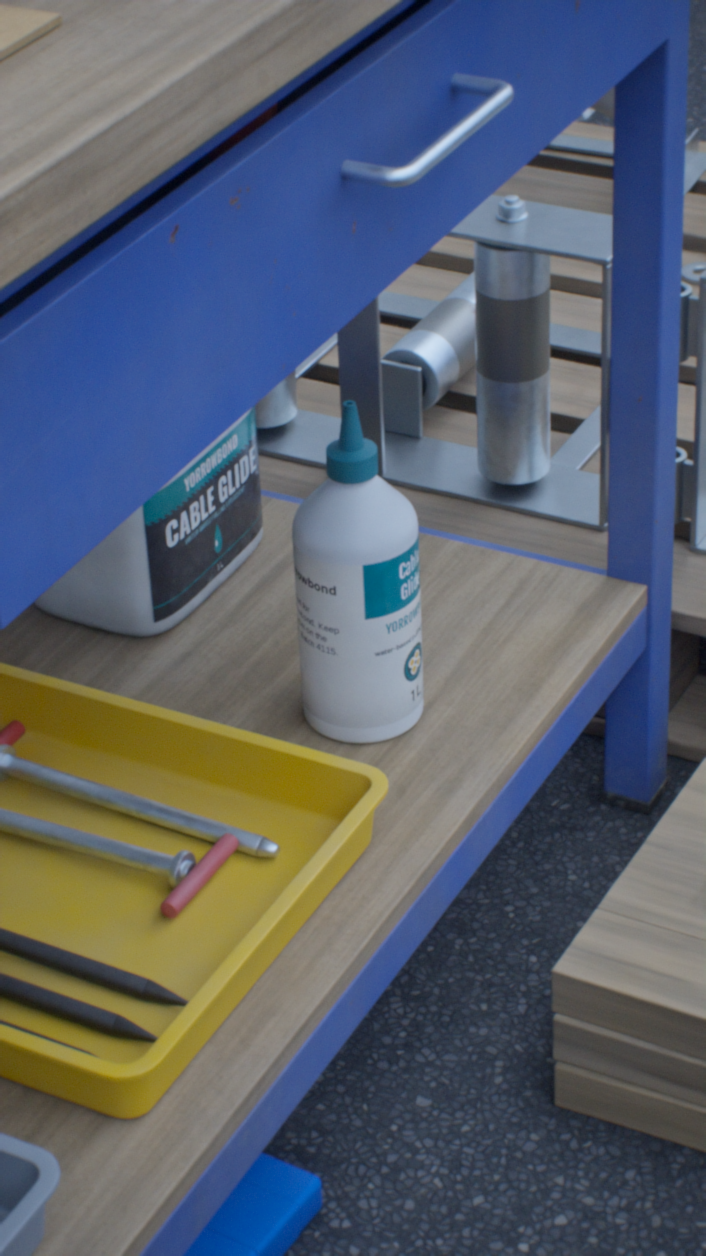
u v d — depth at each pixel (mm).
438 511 2269
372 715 1843
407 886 1724
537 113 1584
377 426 2286
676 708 2226
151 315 1232
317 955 1670
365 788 1749
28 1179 1465
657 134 1820
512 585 2026
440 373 2348
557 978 1808
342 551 1771
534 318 2188
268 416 2366
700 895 1867
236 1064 1588
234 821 1784
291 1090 1625
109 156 1112
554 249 2111
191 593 1996
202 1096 1566
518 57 1541
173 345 1257
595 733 2225
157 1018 1620
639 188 1849
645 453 1959
